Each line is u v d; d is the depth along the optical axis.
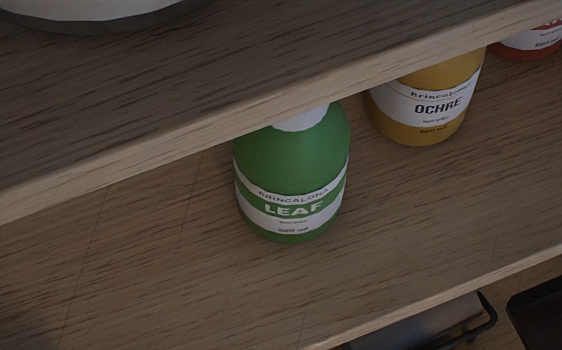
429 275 0.638
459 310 1.127
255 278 0.638
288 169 0.560
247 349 0.623
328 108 0.556
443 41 0.356
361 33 0.351
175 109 0.342
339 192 0.612
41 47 0.349
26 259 0.641
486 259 0.642
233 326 0.627
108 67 0.347
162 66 0.347
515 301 0.975
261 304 0.632
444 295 0.638
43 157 0.336
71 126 0.340
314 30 0.352
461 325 1.138
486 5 0.355
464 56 0.584
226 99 0.343
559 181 0.659
